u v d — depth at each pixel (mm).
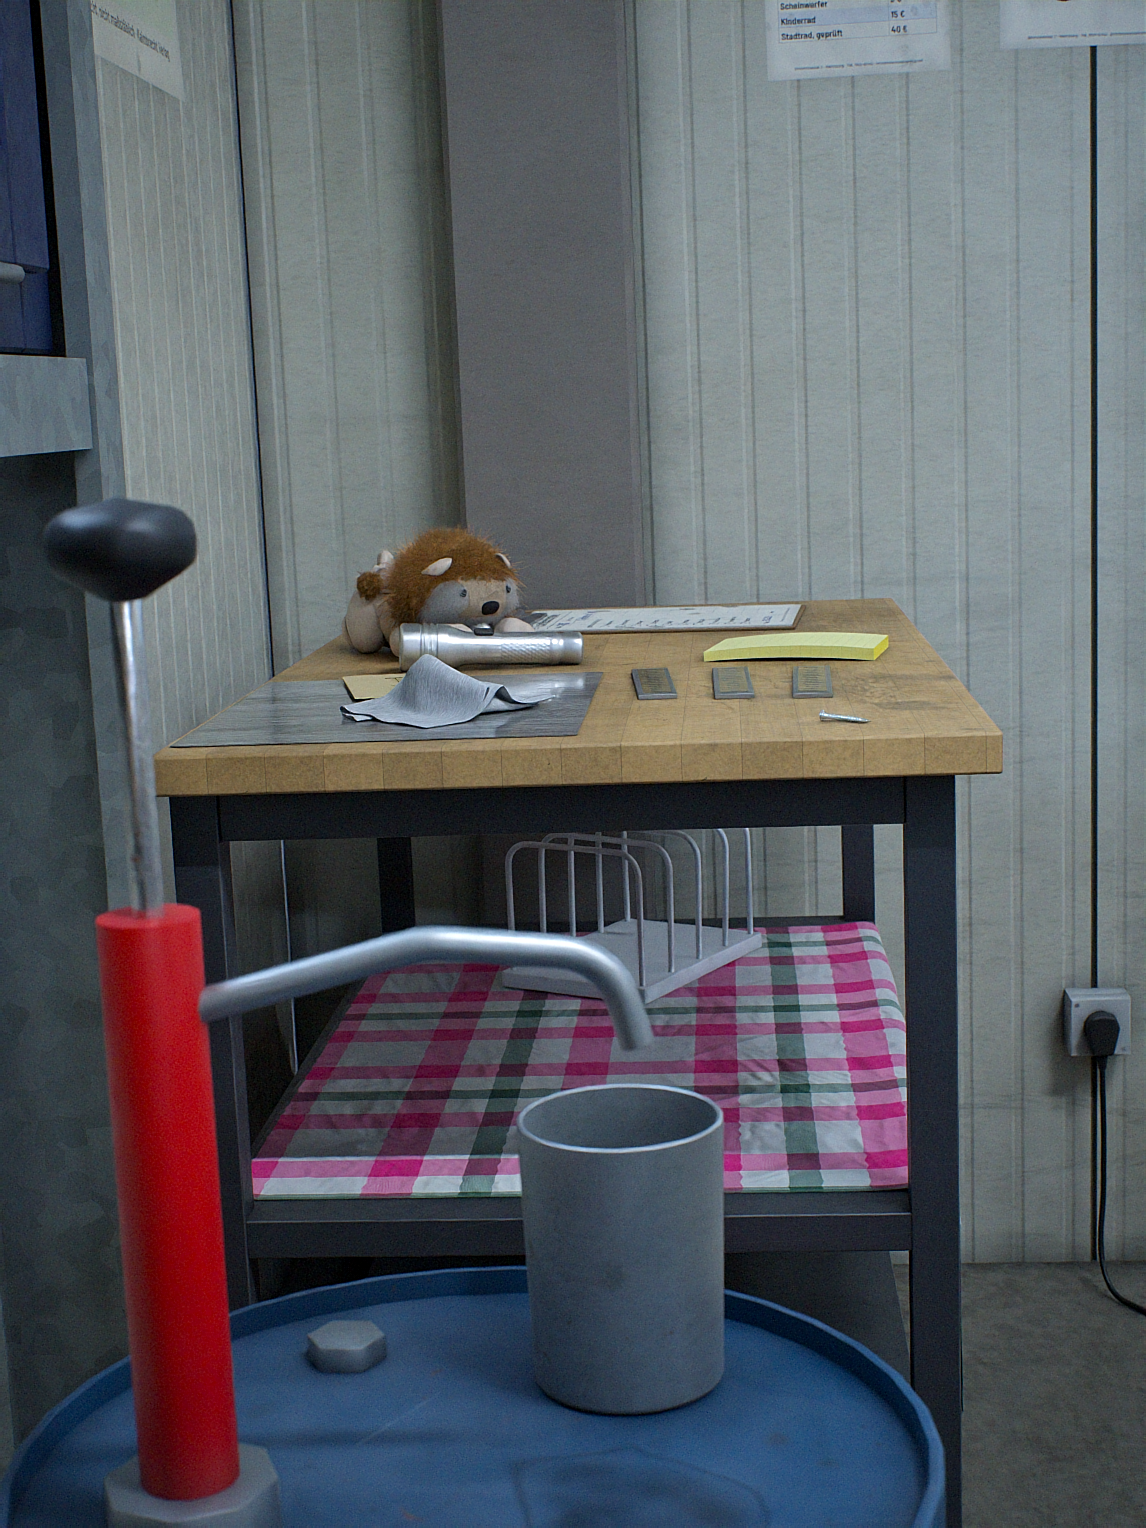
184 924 790
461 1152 1783
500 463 2555
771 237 2586
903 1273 2763
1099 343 2581
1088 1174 2756
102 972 795
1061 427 2601
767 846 2712
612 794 1579
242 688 2556
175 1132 797
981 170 2557
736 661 1971
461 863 2744
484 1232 1641
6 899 1619
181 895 1611
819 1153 1746
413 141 2596
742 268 2596
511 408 2543
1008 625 2645
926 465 2619
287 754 1556
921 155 2559
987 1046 2736
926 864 1568
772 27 2543
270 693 1871
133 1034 790
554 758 1543
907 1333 2587
